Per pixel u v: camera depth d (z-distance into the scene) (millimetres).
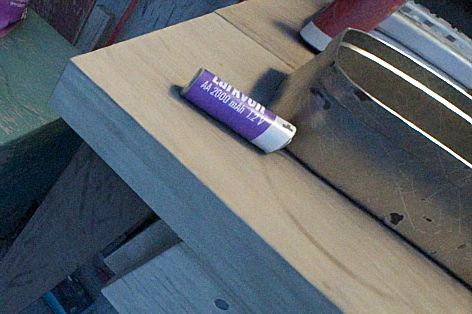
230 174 141
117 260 252
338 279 124
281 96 175
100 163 211
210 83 153
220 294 166
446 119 191
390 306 124
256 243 128
